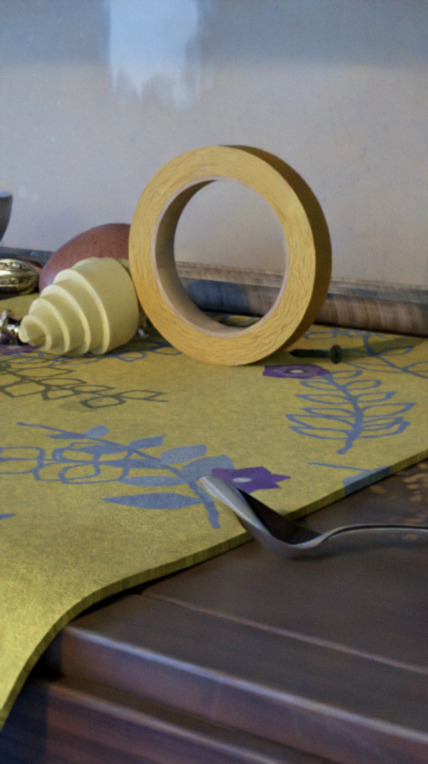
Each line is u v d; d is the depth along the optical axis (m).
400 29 0.980
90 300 0.717
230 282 0.899
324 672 0.363
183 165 0.703
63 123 1.179
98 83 1.149
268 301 0.873
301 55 1.031
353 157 1.020
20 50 1.194
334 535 0.445
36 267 0.977
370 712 0.341
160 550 0.442
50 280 0.791
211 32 1.074
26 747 0.404
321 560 0.447
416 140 0.987
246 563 0.444
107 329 0.722
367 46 0.997
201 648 0.379
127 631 0.390
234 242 1.096
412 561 0.446
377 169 1.010
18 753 0.406
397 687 0.354
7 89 1.210
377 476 0.530
